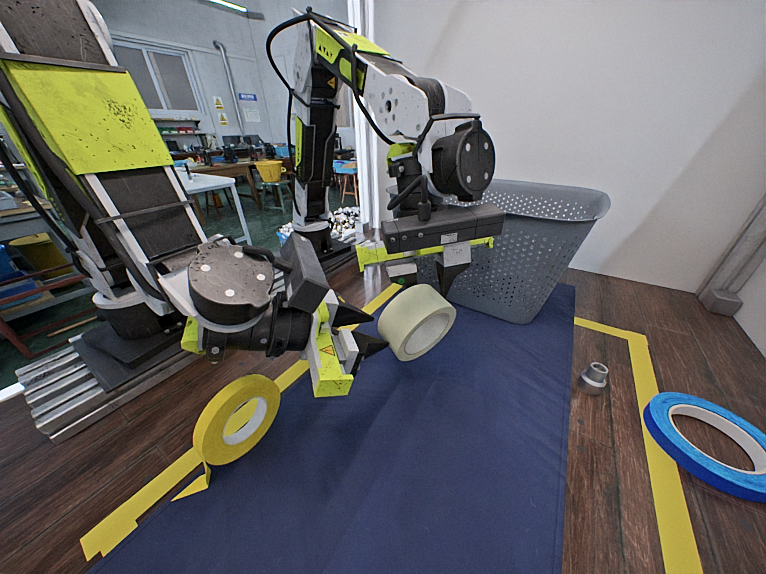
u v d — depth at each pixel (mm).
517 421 349
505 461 308
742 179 497
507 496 279
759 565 234
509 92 629
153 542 252
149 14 4750
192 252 270
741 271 523
